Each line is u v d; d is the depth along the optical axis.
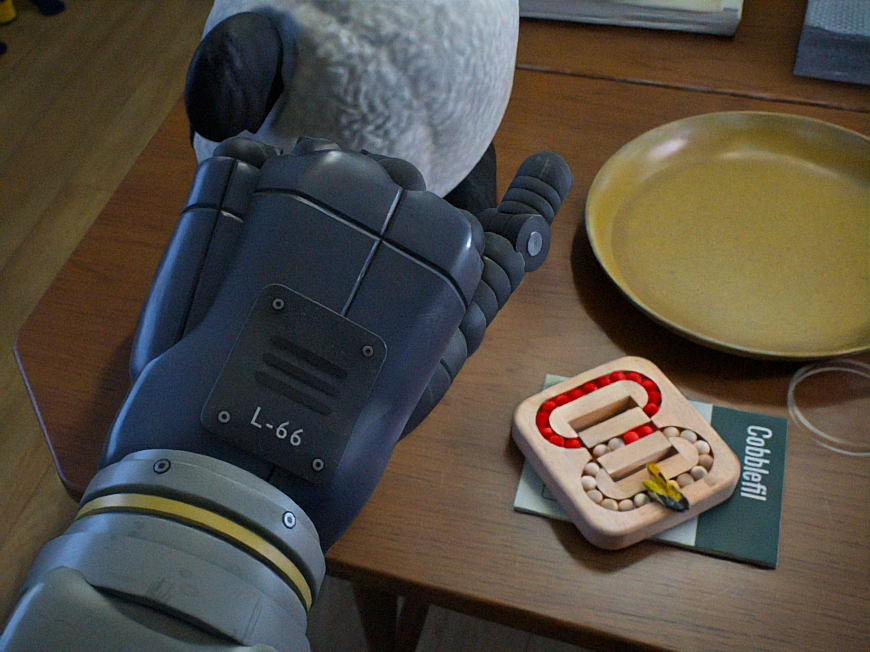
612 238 0.762
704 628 0.579
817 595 0.584
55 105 2.222
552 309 0.734
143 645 0.206
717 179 0.789
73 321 0.773
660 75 0.883
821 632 0.571
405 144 0.528
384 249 0.261
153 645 0.207
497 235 0.303
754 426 0.653
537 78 0.897
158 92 2.214
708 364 0.691
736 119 0.800
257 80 0.494
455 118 0.534
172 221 0.830
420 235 0.265
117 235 0.826
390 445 0.262
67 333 0.766
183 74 2.246
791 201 0.766
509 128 0.860
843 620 0.574
